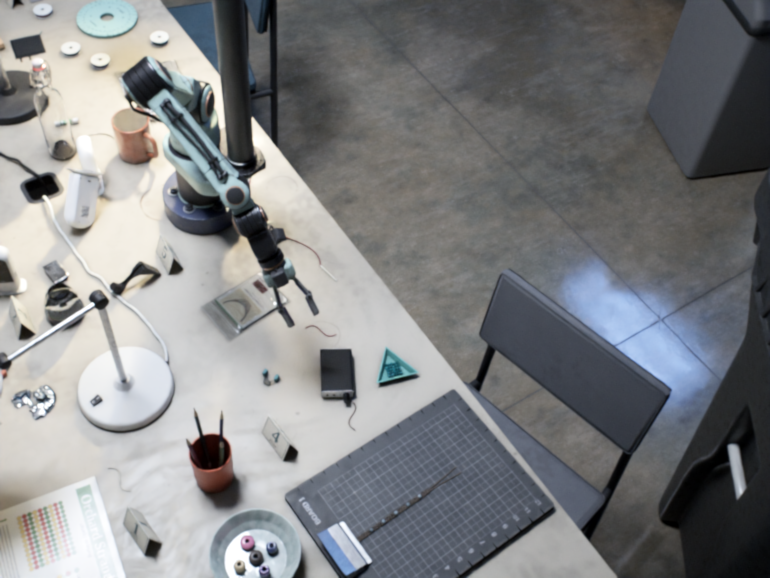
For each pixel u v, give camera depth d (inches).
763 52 109.36
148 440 65.35
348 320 72.60
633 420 69.76
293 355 70.34
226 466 61.01
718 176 126.59
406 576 60.03
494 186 122.94
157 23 93.20
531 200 121.81
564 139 129.21
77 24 92.37
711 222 121.34
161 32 91.53
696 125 120.80
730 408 76.56
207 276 74.38
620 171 126.05
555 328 71.02
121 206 78.30
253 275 74.71
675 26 146.38
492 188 122.70
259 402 67.71
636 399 68.56
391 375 69.47
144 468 64.05
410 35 141.09
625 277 114.86
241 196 59.20
